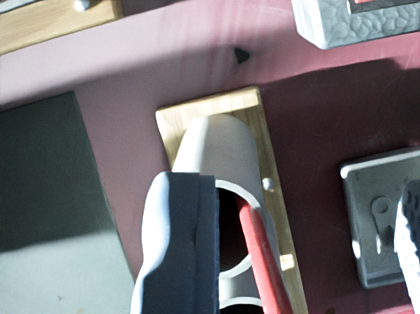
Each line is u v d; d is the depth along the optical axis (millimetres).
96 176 300
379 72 292
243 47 283
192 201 112
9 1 245
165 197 113
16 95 283
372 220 319
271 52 285
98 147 297
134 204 310
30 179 298
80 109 289
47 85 283
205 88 289
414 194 127
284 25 280
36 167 295
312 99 295
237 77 288
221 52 283
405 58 290
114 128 294
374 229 321
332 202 317
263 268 154
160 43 279
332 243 326
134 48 279
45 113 285
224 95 281
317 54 287
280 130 300
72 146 293
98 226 310
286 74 289
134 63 282
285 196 314
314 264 330
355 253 319
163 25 276
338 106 297
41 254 314
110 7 256
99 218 308
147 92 288
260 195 207
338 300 340
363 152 307
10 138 289
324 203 317
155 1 272
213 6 275
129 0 270
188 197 113
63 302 326
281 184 311
